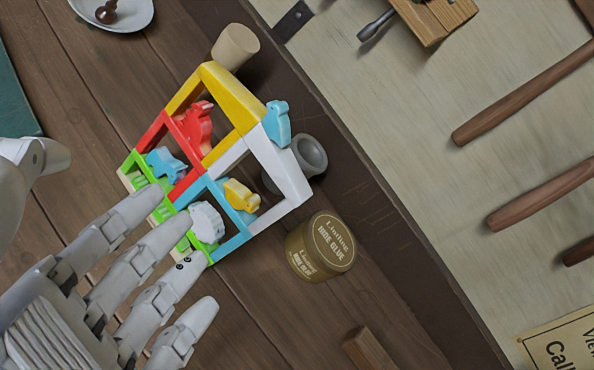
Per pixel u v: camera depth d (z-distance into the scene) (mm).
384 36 590
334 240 591
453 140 557
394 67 601
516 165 565
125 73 563
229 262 534
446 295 666
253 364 487
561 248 569
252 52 538
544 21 477
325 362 552
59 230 414
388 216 666
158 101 579
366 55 613
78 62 519
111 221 196
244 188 416
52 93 475
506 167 573
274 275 569
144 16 607
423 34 490
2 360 99
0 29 457
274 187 627
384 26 585
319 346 559
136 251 203
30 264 378
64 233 416
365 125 655
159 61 613
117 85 545
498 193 592
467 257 650
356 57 622
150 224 486
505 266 623
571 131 509
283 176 375
